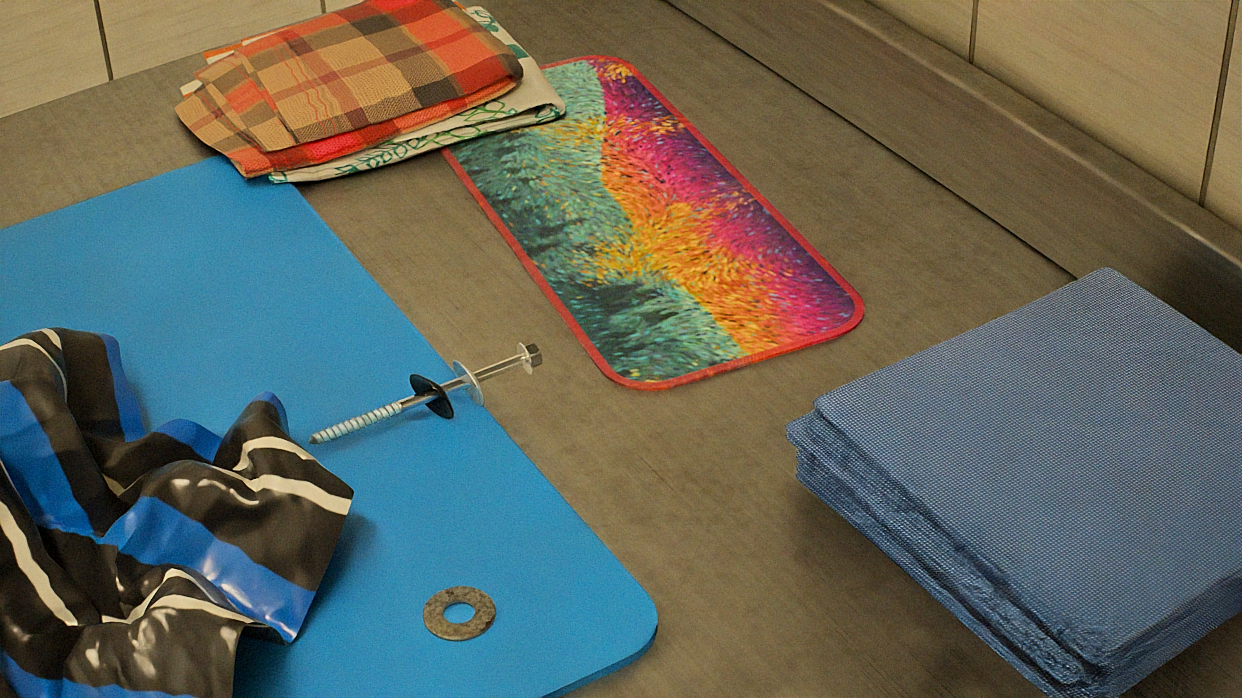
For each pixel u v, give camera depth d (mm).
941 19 822
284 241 788
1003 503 587
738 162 840
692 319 737
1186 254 687
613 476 662
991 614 572
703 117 875
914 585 612
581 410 694
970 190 799
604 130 864
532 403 698
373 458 667
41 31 1019
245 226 799
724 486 656
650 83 901
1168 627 553
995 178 779
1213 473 595
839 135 858
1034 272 762
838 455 626
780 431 681
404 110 852
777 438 678
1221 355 649
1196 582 553
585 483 660
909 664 583
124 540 581
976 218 797
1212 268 676
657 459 670
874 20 828
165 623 543
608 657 584
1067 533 574
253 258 778
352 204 819
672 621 602
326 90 858
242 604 594
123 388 668
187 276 768
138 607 578
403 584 613
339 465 664
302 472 596
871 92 839
